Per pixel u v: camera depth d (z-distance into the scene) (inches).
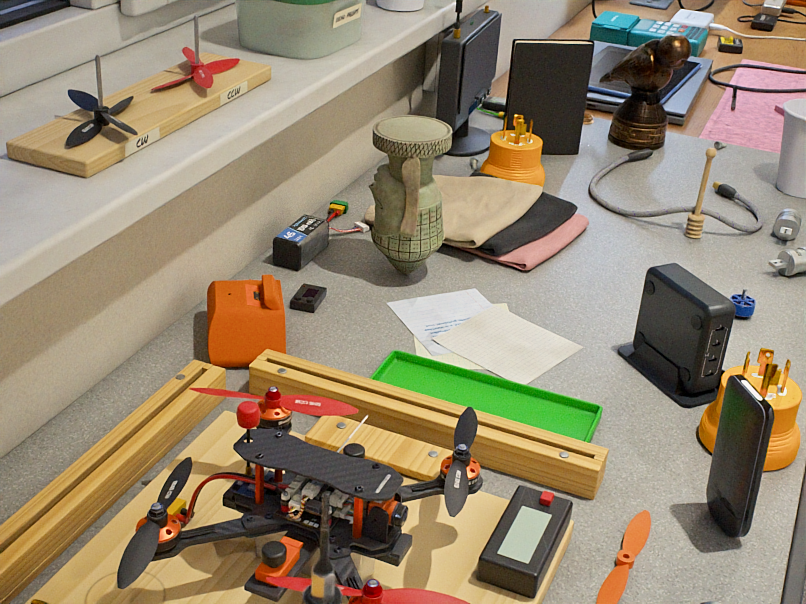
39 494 31.56
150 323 40.99
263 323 39.88
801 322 45.57
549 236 50.30
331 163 52.49
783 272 49.06
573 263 48.97
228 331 39.65
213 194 42.94
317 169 51.20
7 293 30.04
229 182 43.87
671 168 59.54
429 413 36.22
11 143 35.72
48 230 31.77
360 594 25.64
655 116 60.95
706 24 85.05
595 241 51.07
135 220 34.86
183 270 42.25
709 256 50.43
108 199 33.83
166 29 49.49
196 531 28.29
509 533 30.60
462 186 53.15
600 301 46.07
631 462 36.56
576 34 84.42
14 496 33.21
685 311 39.16
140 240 39.01
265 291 40.41
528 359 41.65
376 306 44.55
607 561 32.33
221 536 28.34
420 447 34.70
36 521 31.01
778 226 52.27
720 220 51.84
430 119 45.06
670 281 39.76
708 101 72.32
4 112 39.63
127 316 39.44
